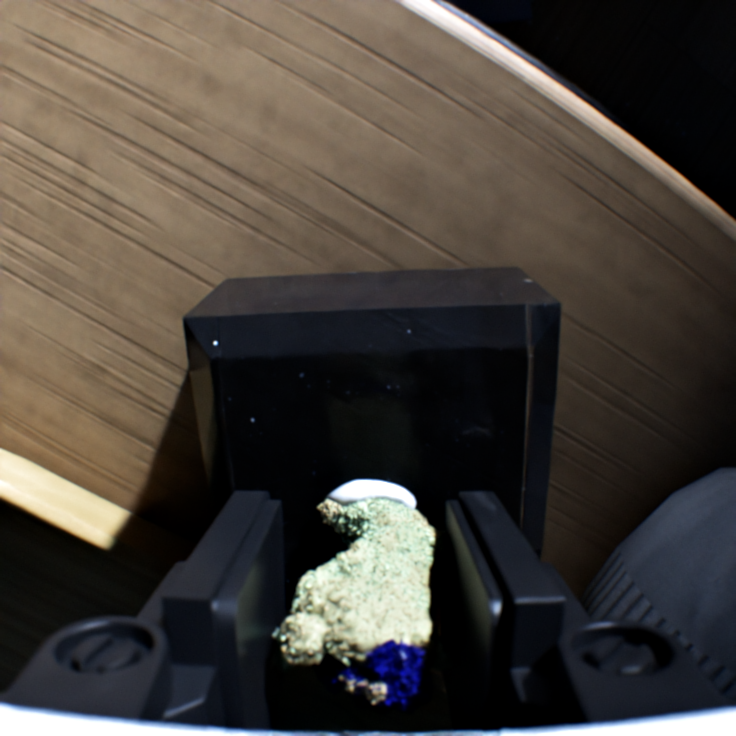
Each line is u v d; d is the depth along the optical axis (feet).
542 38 2.640
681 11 2.548
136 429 0.486
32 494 0.438
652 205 0.413
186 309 0.450
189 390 0.473
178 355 0.463
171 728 0.169
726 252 0.422
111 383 0.472
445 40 0.379
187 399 0.476
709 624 0.380
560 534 0.512
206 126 0.403
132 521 0.483
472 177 0.411
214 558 0.224
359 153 0.408
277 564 0.298
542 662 0.193
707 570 0.390
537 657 0.192
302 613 0.260
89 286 0.445
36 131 0.404
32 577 0.523
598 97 2.726
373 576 0.264
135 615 0.533
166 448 0.491
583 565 0.523
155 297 0.447
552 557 0.520
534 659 0.192
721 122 2.730
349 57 0.385
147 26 0.378
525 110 0.394
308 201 0.420
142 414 0.481
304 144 0.406
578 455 0.484
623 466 0.487
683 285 0.433
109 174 0.415
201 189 0.418
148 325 0.455
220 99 0.396
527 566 0.216
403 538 0.295
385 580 0.260
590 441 0.480
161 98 0.396
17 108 0.398
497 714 0.200
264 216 0.425
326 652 0.246
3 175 0.415
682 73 2.658
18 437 0.493
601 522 0.507
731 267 0.426
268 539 0.271
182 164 0.412
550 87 0.390
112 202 0.422
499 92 0.390
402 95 0.393
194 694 0.179
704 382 0.459
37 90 0.393
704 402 0.465
